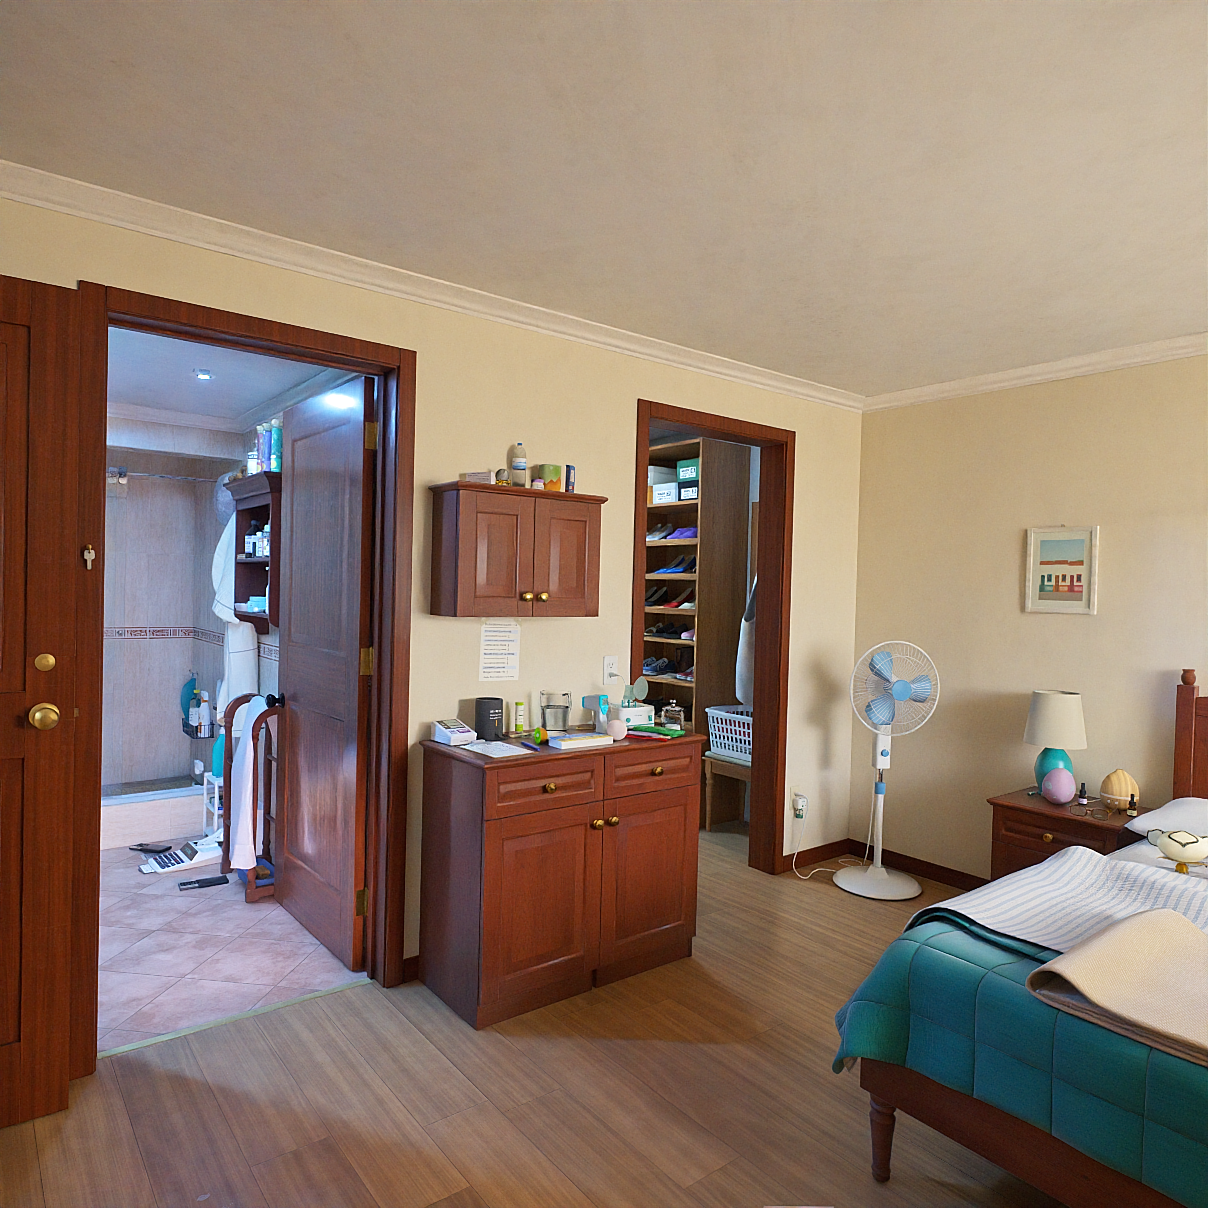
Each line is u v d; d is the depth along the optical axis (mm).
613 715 3089
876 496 4211
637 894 2859
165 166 2032
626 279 2695
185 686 5149
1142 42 1490
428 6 1445
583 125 1804
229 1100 2140
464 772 2578
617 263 2565
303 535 3253
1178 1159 1408
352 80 1664
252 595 3969
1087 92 1641
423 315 2774
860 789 4268
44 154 1989
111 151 1967
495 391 2952
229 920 3268
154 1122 2047
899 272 2578
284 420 3429
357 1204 1794
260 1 1443
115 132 1882
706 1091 2232
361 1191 1833
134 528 5086
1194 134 1778
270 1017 2552
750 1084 2269
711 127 1799
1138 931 1802
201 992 2694
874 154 1892
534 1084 2243
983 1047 1687
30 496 1994
